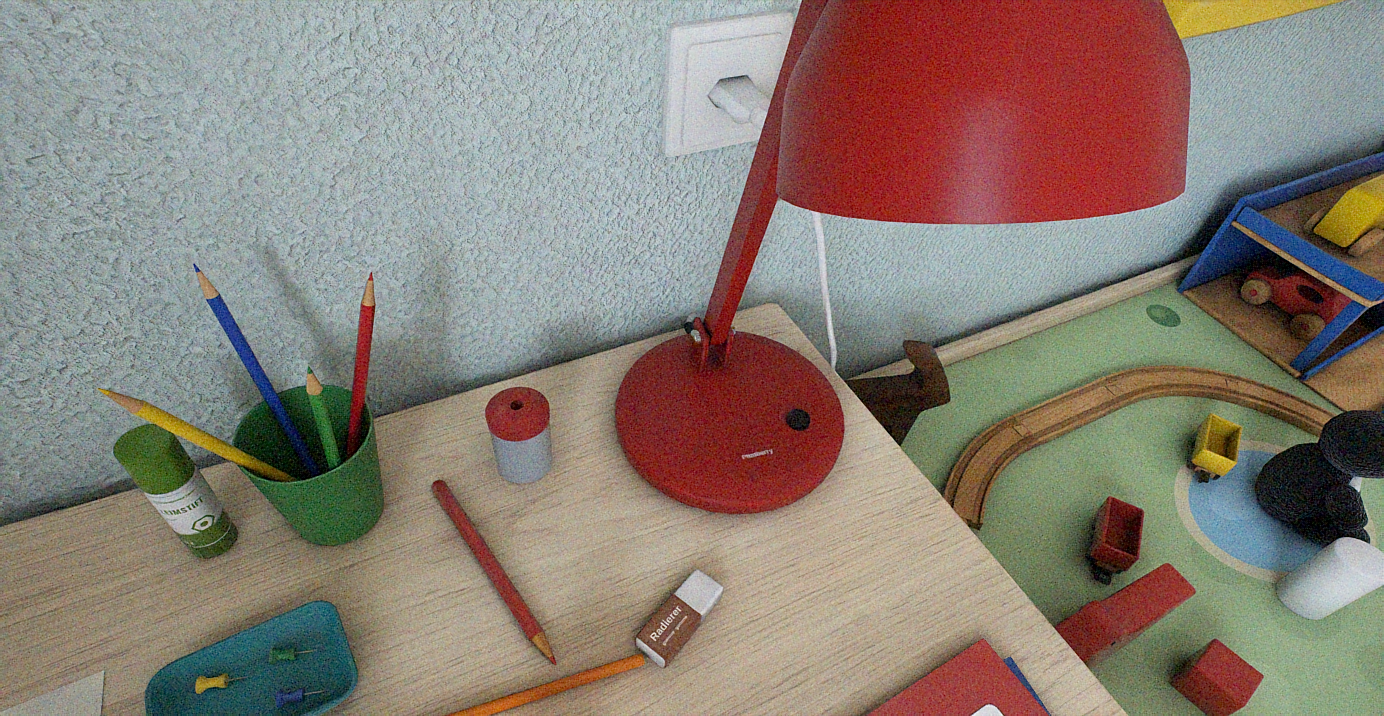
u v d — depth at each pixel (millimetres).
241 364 486
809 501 530
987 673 451
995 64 200
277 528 478
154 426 405
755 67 504
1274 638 694
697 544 498
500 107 452
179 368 467
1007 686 446
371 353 528
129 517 474
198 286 438
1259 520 785
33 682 410
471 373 585
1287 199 989
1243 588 727
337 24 381
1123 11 205
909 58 208
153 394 471
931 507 537
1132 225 954
